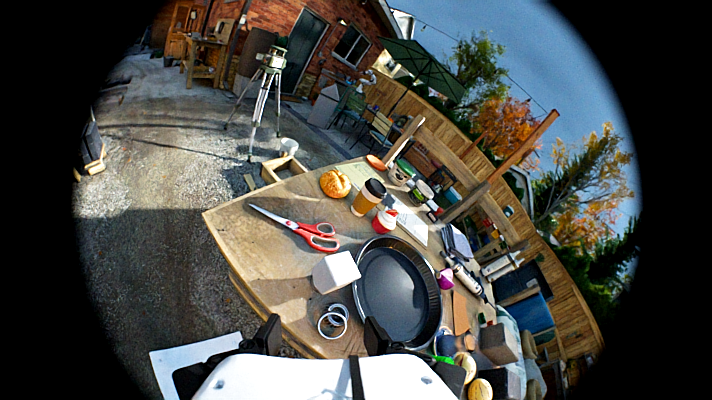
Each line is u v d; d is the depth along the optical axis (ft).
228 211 0.822
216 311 1.797
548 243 11.452
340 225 1.303
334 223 1.281
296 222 1.086
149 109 2.464
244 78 5.708
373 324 0.350
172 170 2.487
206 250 2.279
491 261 2.754
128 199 1.399
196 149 3.280
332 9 5.891
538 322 2.267
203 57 5.261
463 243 2.090
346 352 0.681
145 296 1.050
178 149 2.845
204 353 1.220
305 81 10.679
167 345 0.909
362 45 12.413
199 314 1.575
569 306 4.343
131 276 0.990
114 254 0.846
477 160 13.110
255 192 1.030
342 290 0.943
